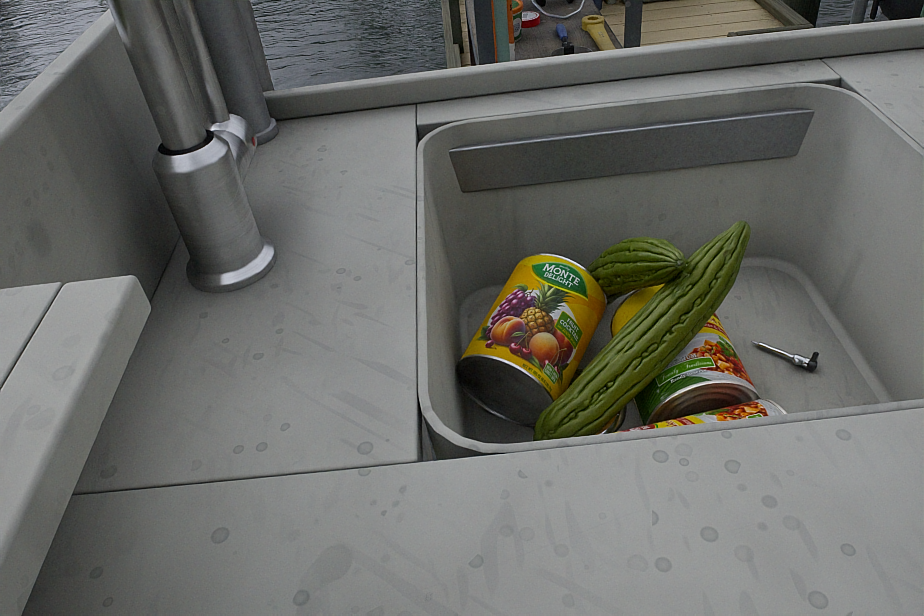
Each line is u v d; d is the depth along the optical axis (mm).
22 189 294
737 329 563
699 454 286
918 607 229
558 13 1882
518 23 1723
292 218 457
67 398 166
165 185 369
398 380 336
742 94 533
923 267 446
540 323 478
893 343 483
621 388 432
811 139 549
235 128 423
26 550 142
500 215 588
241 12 535
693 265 432
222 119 423
